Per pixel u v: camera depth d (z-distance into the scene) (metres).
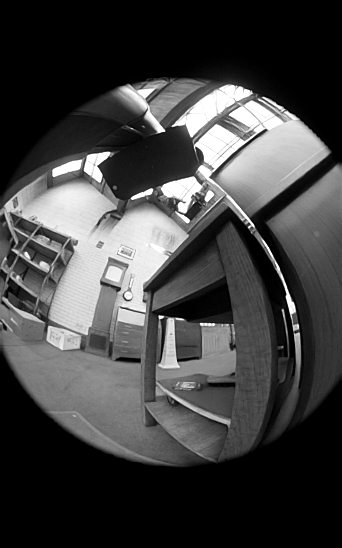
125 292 2.367
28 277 0.877
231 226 0.236
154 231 3.955
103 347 1.409
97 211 2.797
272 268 0.414
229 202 3.589
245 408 0.058
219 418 0.092
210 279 0.268
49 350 0.450
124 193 0.419
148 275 3.000
